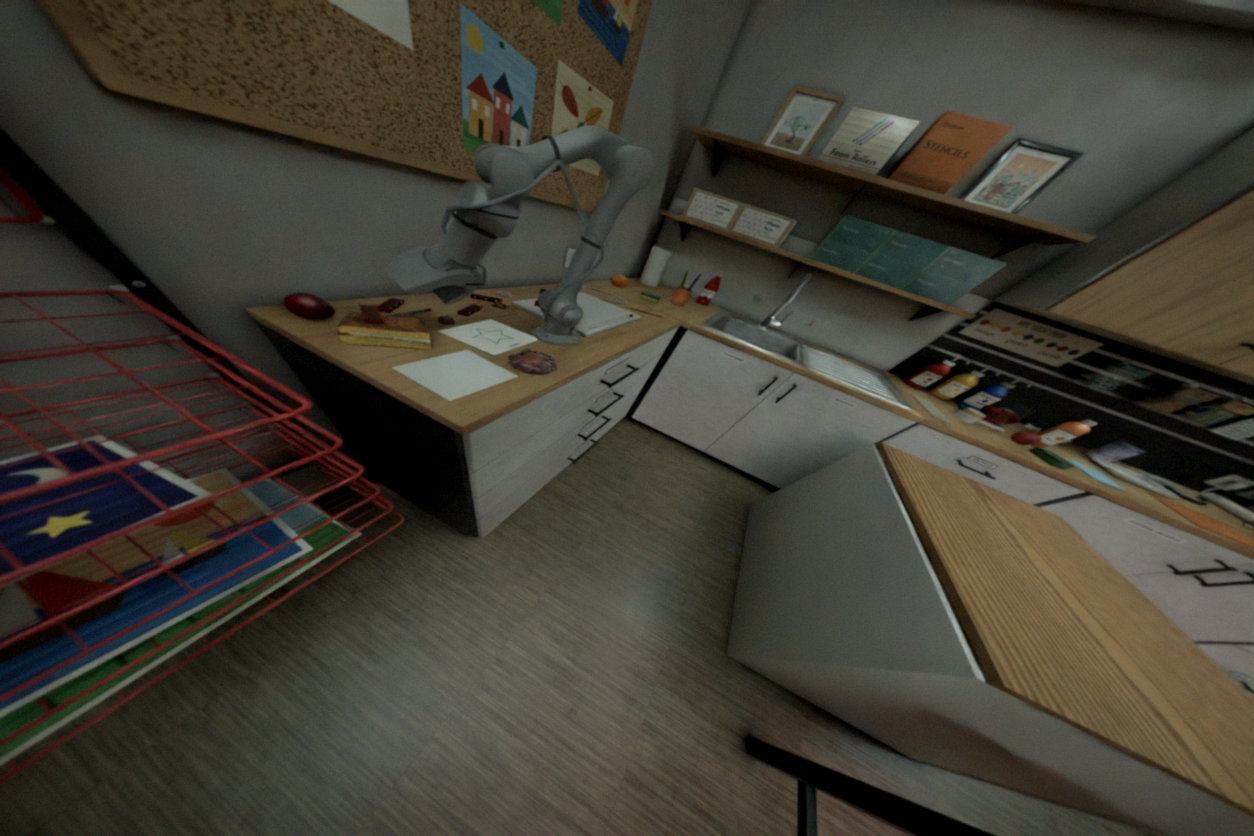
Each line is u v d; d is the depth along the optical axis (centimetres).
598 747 70.3
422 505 99.0
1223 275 76.7
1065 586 65.2
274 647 68.9
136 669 39.2
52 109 30.1
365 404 54.5
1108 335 101.6
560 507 119.4
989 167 97.5
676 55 88.5
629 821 63.0
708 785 70.2
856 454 104.8
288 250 50.3
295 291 54.6
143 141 34.7
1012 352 124.6
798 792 61.6
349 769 58.8
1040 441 106.7
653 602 99.9
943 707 55.3
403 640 75.8
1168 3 71.5
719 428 148.0
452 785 60.6
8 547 28.4
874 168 99.2
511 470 71.7
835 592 74.8
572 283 58.0
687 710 80.0
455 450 49.0
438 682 71.6
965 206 94.8
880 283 115.7
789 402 122.7
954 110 95.7
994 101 91.7
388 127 48.8
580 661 82.1
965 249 113.5
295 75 38.7
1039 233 94.7
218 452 61.9
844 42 96.5
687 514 134.5
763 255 141.8
